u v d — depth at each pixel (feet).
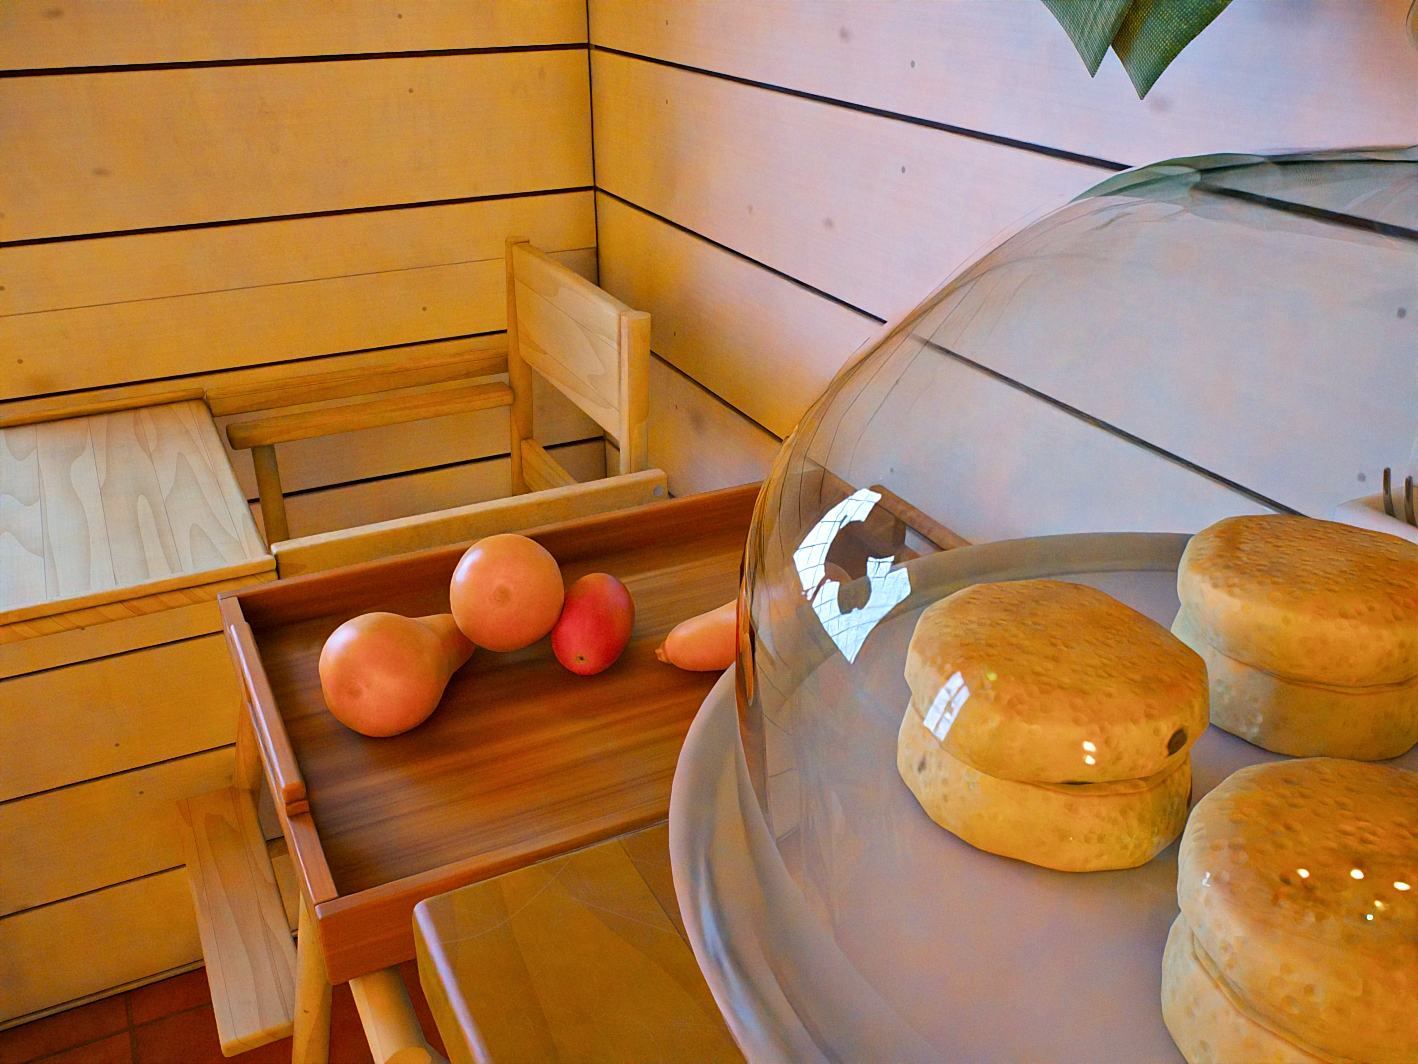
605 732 2.312
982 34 2.626
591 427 5.098
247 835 4.430
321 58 4.140
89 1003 5.122
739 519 3.075
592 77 4.524
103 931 5.009
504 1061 1.207
